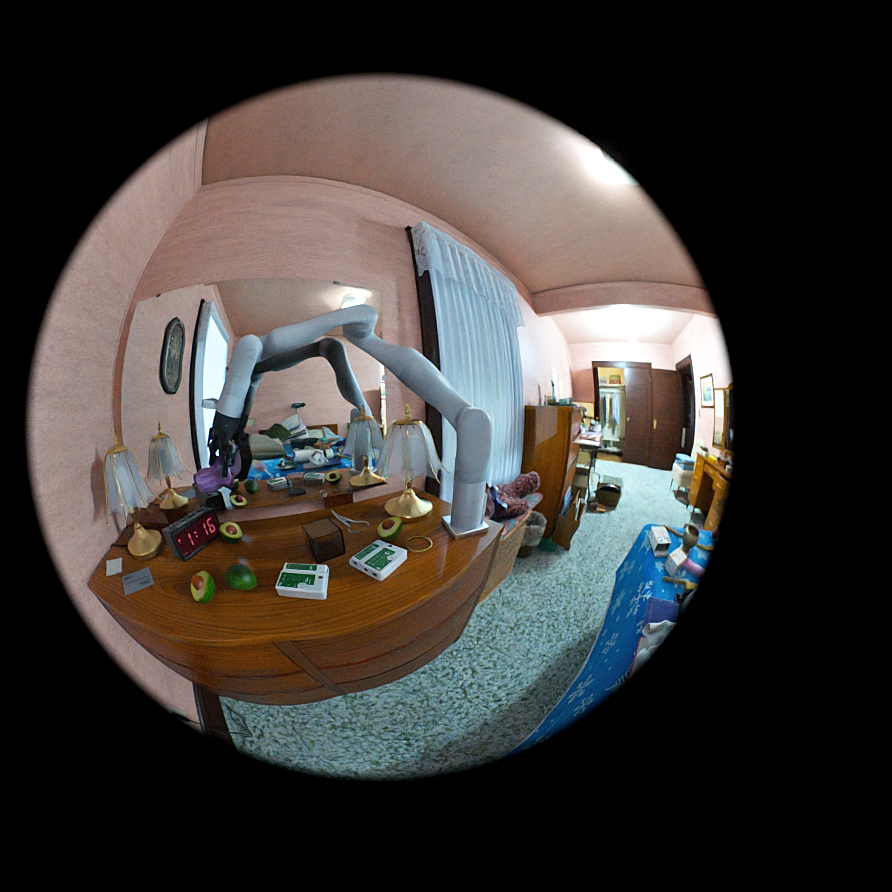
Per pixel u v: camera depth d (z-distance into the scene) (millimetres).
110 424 242
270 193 413
